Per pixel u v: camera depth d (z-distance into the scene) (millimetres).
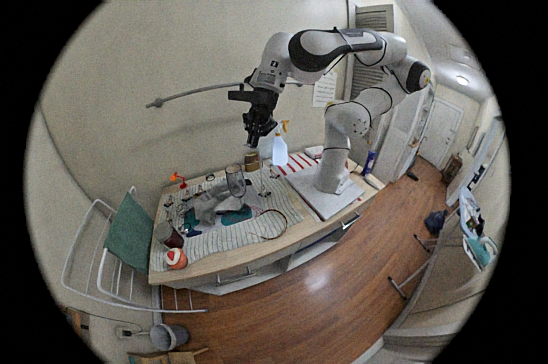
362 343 404
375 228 1247
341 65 610
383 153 1674
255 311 763
